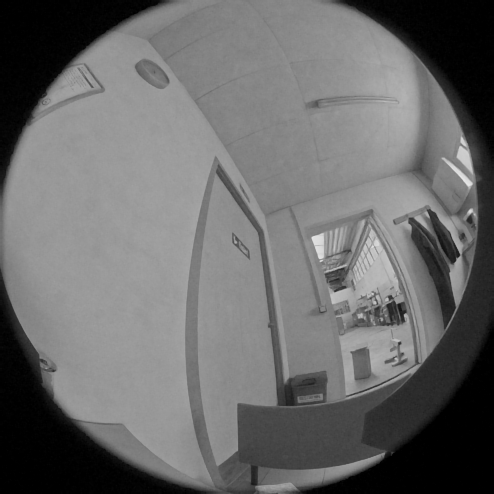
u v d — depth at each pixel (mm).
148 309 274
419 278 860
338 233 6328
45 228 72
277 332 1128
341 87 734
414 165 1288
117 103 207
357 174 1648
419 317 699
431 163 946
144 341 224
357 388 775
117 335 172
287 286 1563
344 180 1750
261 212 2082
